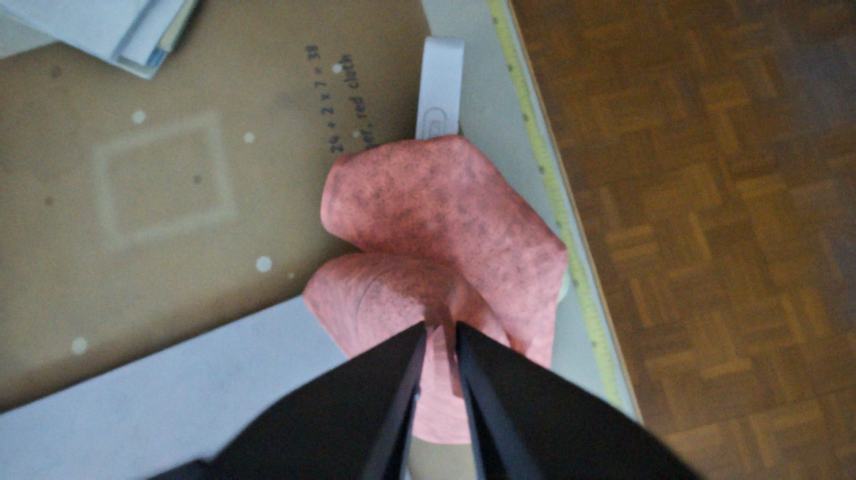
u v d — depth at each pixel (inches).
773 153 44.14
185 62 16.10
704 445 39.59
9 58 16.58
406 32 15.80
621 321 42.01
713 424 39.87
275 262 14.52
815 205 42.94
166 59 16.17
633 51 47.04
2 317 14.71
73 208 15.29
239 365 13.47
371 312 6.72
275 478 2.01
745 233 42.85
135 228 15.02
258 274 14.48
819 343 40.59
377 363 3.46
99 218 15.17
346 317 8.99
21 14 16.10
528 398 2.84
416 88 15.37
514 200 11.82
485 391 3.29
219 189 15.11
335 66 15.71
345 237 11.43
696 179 44.11
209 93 15.81
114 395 13.51
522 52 15.45
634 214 43.83
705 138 44.83
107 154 15.60
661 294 42.25
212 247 14.74
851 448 38.73
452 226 10.50
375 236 10.67
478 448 3.63
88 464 13.17
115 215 15.15
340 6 16.15
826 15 46.54
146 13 16.05
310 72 15.73
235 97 15.72
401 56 15.63
